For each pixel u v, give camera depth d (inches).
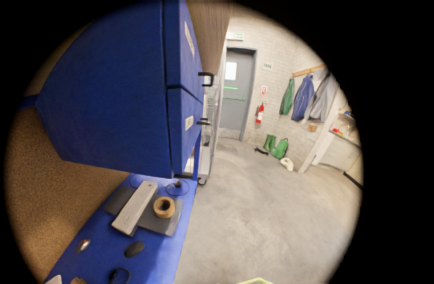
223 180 40.02
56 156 11.33
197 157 25.13
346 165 34.24
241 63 47.95
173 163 5.81
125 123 4.78
